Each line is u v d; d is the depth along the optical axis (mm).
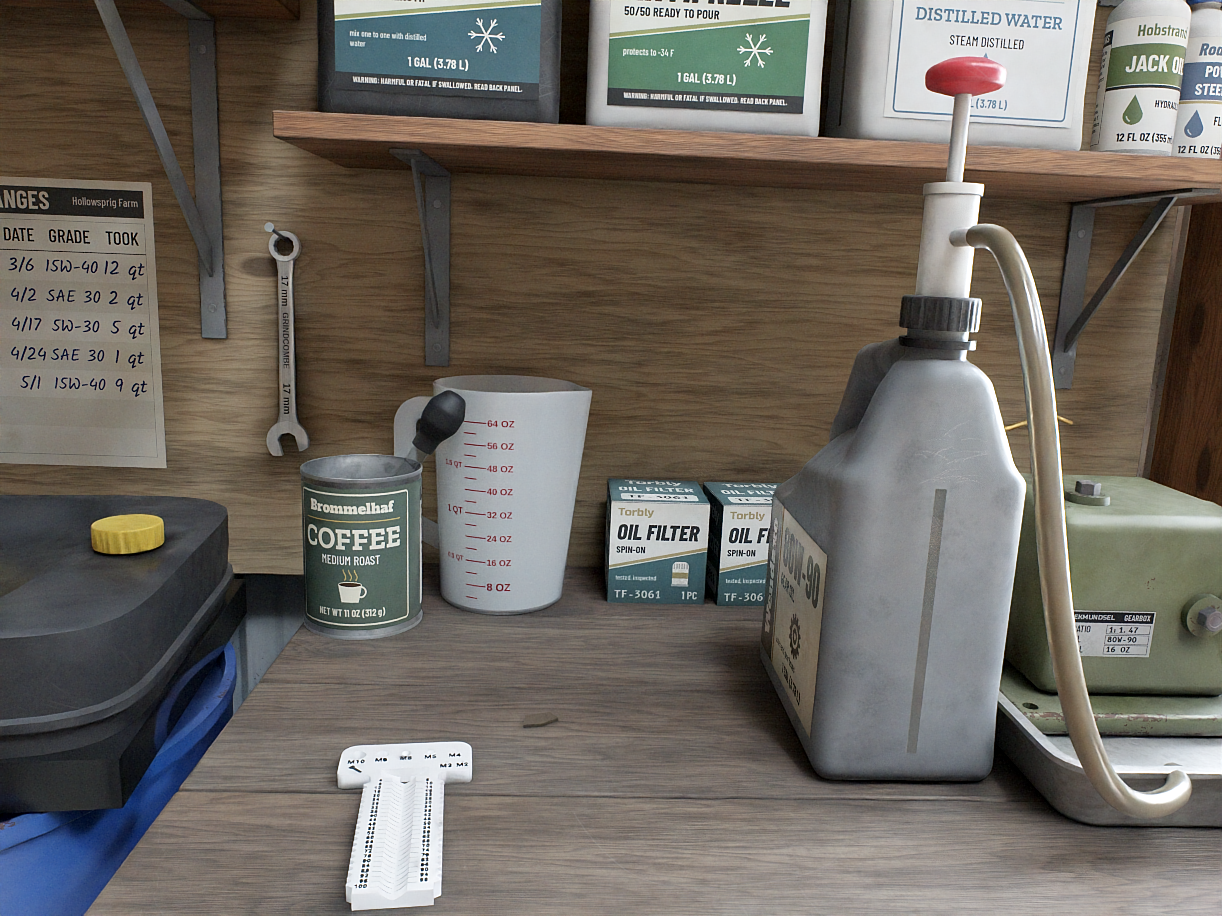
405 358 935
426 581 915
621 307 935
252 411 939
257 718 631
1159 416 993
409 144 693
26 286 905
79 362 921
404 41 718
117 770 557
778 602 683
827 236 930
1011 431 979
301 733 614
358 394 940
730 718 660
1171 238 945
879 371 617
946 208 525
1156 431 1043
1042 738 555
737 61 736
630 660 751
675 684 711
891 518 542
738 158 699
